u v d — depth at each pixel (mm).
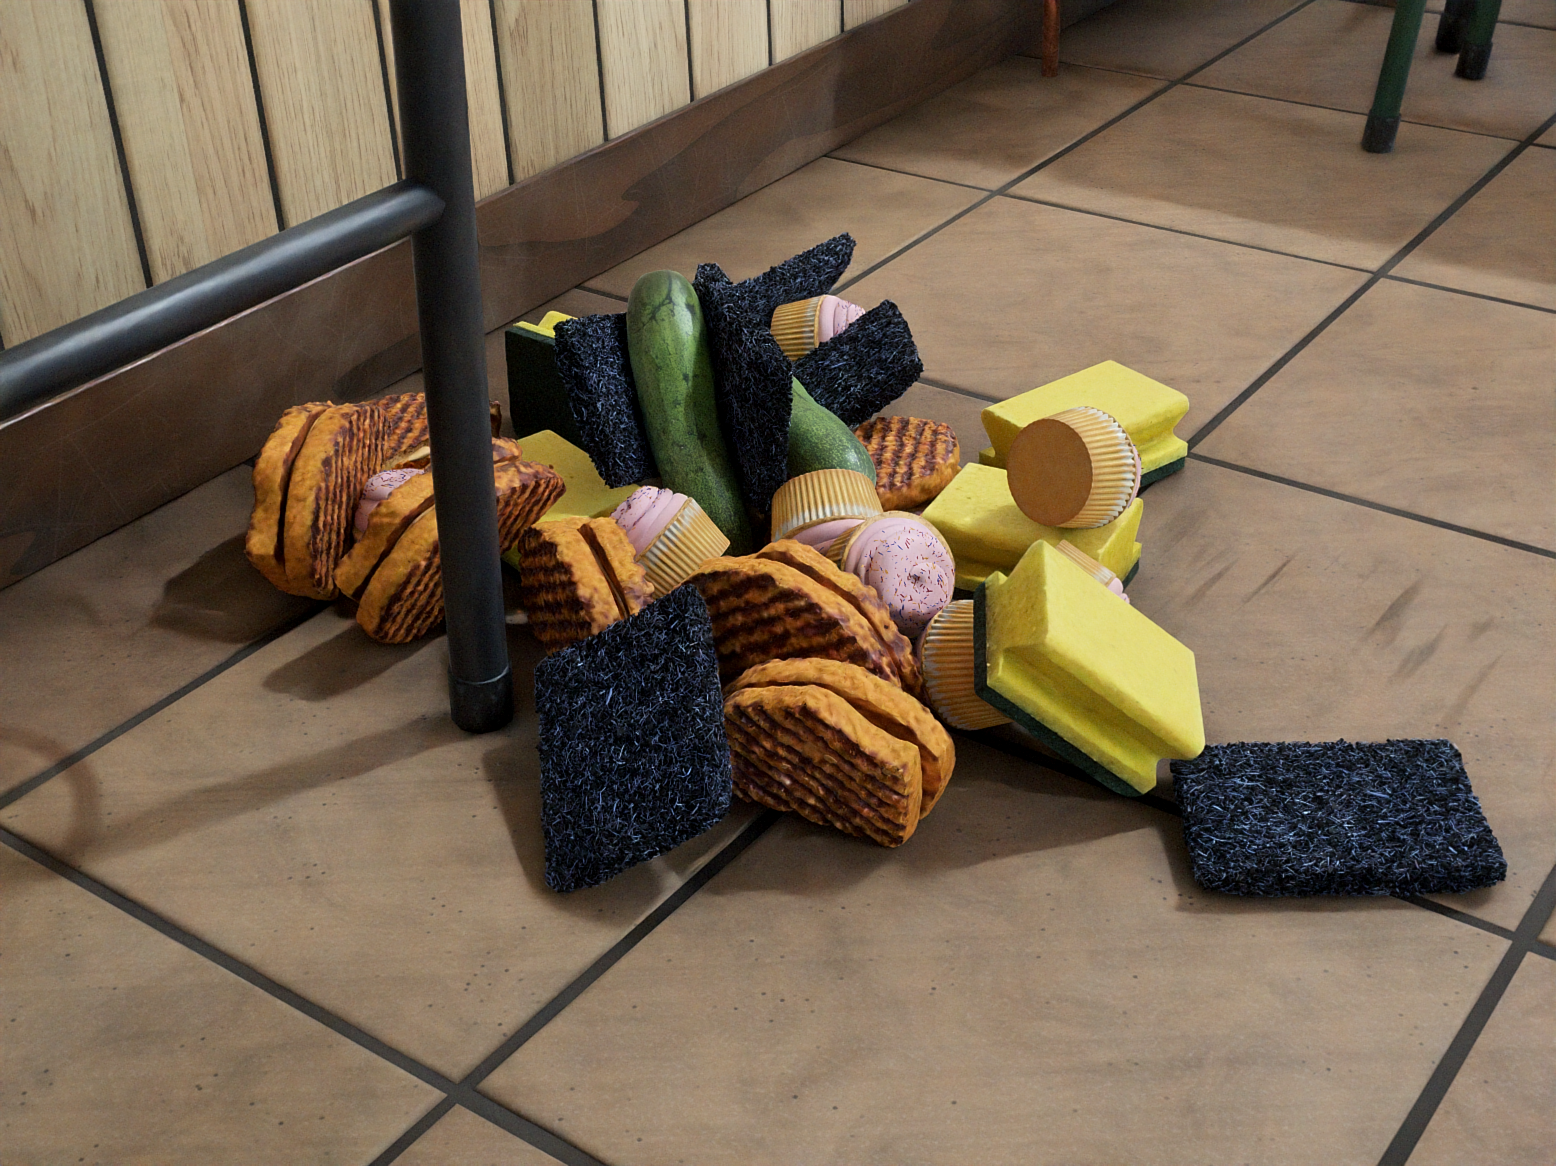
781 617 919
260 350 1201
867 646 909
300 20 1162
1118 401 1142
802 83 1578
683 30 1449
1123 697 871
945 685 930
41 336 696
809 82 1585
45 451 1096
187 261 1145
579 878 860
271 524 1041
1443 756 901
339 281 1237
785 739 874
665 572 1013
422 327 857
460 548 914
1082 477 986
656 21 1421
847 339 1188
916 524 973
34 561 1110
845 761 864
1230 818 870
